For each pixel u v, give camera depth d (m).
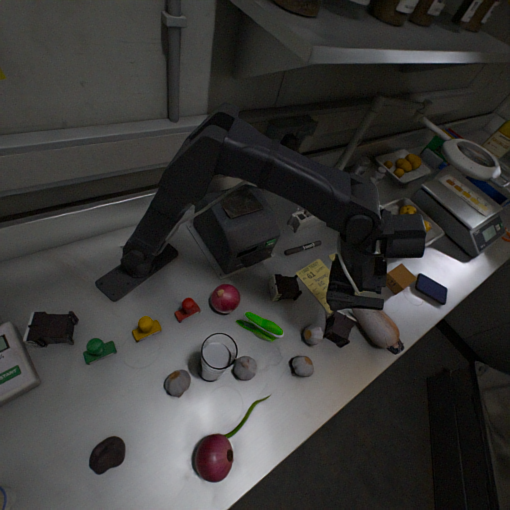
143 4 0.433
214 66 0.569
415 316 0.812
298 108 0.770
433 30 0.607
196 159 0.345
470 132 1.744
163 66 0.517
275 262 0.802
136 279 0.662
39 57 0.416
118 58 0.470
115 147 0.551
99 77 0.476
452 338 1.884
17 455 0.453
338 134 1.012
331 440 1.388
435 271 0.942
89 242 0.699
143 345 0.593
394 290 0.834
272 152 0.350
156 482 0.474
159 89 0.546
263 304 0.716
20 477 0.440
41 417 0.487
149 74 0.515
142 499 0.458
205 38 0.519
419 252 0.415
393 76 0.920
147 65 0.502
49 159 0.502
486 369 1.425
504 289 1.492
